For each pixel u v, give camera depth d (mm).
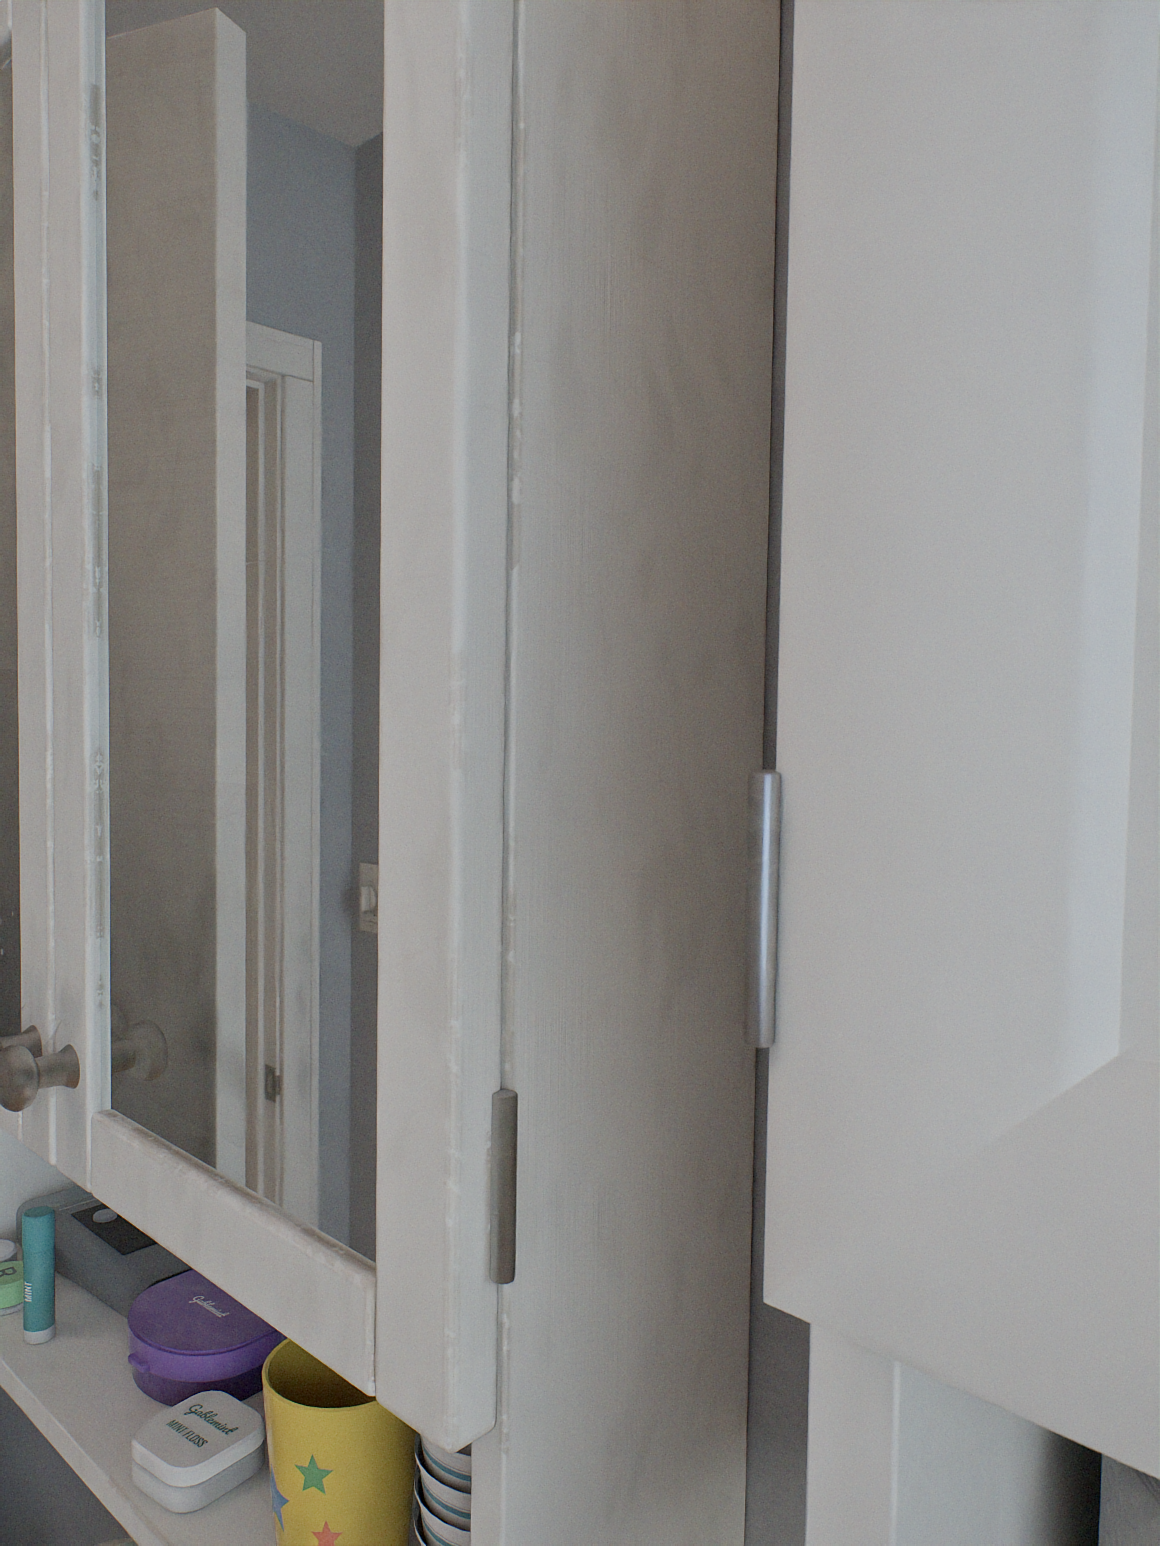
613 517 318
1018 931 138
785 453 161
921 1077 147
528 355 292
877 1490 175
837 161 153
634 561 325
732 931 368
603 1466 334
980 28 138
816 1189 159
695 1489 367
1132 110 129
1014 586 137
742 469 360
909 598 147
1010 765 138
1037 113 134
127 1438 510
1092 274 131
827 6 153
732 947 368
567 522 305
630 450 322
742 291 356
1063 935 135
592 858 318
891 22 147
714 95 342
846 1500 179
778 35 364
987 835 140
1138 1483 191
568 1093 315
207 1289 583
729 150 348
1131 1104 130
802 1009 160
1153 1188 128
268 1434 423
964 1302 144
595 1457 331
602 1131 326
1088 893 134
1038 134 134
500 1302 303
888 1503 173
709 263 344
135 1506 466
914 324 145
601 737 318
